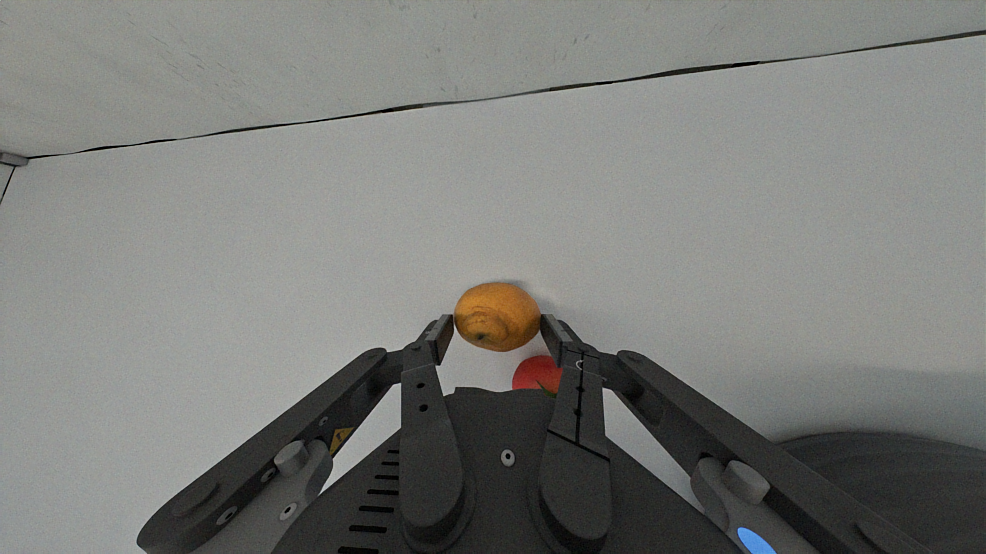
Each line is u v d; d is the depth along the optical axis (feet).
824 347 0.455
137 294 0.849
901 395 0.423
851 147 0.500
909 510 0.284
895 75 0.506
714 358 0.486
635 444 0.487
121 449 0.746
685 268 0.523
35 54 0.600
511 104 0.679
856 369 0.440
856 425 0.428
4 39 0.564
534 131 0.650
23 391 0.882
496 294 0.408
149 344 0.798
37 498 0.781
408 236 0.673
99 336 0.852
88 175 1.034
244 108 0.781
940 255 0.444
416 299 0.636
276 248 0.760
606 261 0.558
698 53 0.559
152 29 0.532
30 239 1.039
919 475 0.315
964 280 0.432
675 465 0.469
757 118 0.545
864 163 0.491
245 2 0.476
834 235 0.481
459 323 0.404
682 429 0.175
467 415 0.177
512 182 0.638
